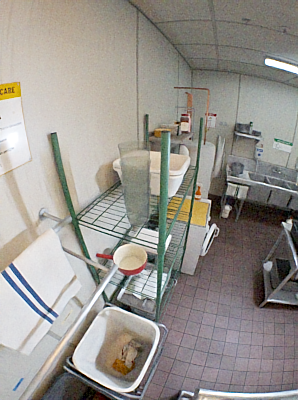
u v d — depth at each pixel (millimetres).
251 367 986
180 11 660
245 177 2711
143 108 1158
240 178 2556
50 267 461
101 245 1027
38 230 555
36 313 393
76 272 818
